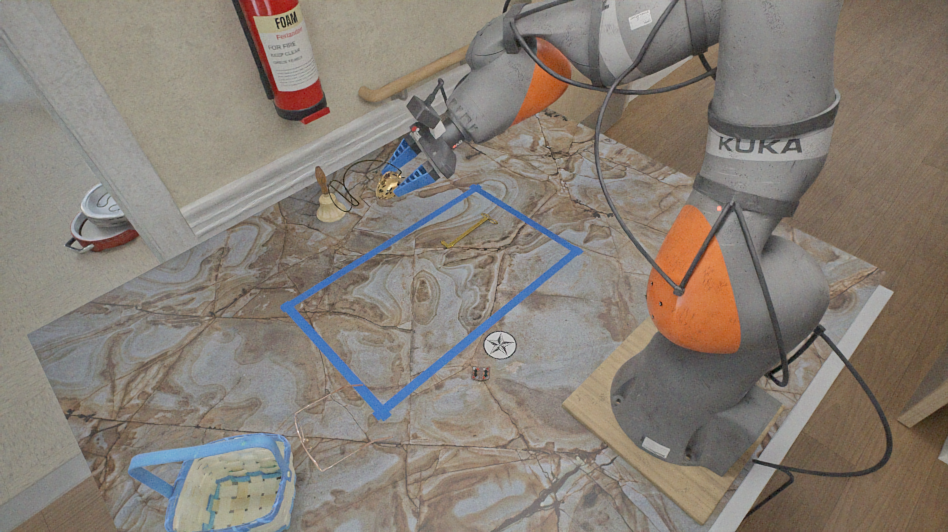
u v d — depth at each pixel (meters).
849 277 1.233
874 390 1.976
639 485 0.932
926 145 2.951
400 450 0.986
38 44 1.114
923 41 3.735
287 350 1.142
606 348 1.122
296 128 1.688
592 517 0.899
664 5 0.635
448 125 0.849
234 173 1.615
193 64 1.364
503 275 1.268
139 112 1.333
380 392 1.068
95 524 1.740
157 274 1.303
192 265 1.320
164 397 1.076
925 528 1.663
